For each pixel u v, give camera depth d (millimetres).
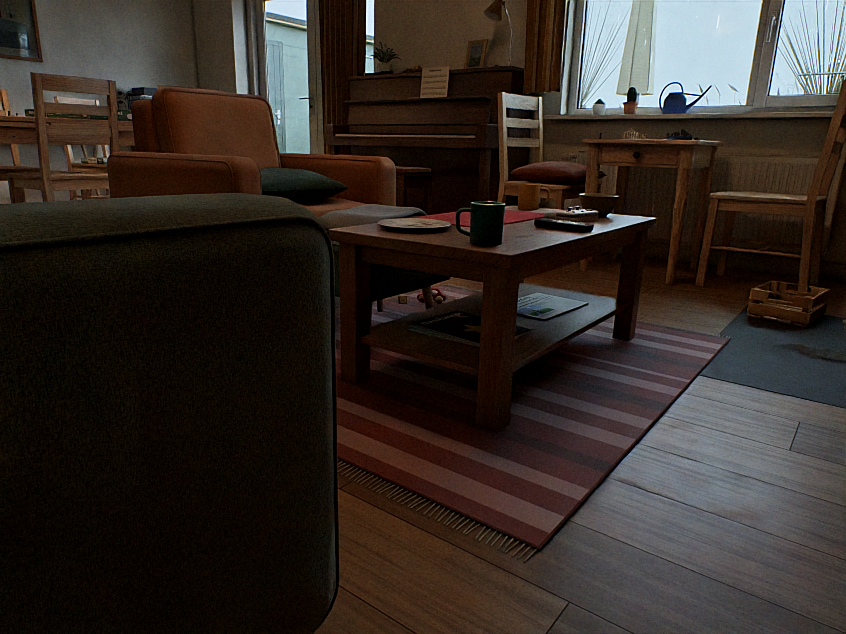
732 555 998
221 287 449
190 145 2352
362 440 1345
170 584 464
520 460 1274
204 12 5940
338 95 4801
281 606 565
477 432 1395
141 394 412
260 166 2615
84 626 414
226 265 452
